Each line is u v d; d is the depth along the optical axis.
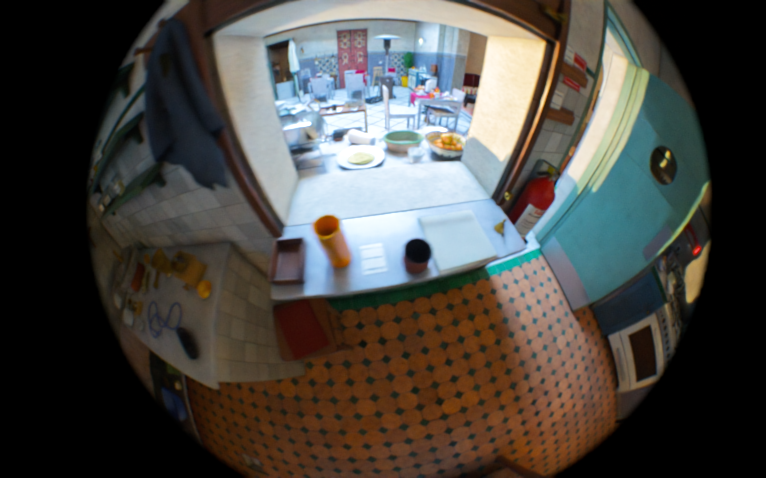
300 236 0.575
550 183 0.593
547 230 1.536
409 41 5.957
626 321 0.553
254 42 0.291
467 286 1.389
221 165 0.278
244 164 0.387
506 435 0.434
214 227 0.501
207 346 0.268
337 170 0.928
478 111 0.705
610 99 0.607
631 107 0.431
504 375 0.838
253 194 0.412
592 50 0.247
